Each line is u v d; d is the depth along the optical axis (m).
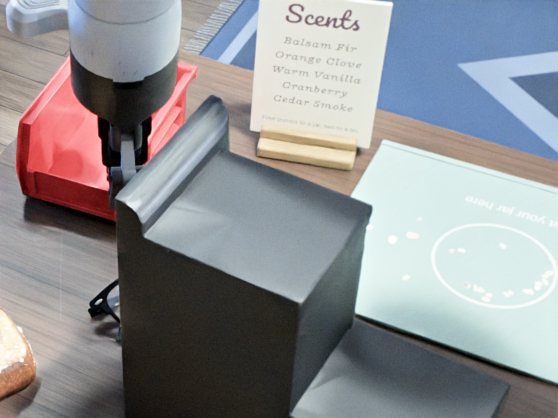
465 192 0.991
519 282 0.916
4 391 0.864
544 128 2.445
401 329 0.892
